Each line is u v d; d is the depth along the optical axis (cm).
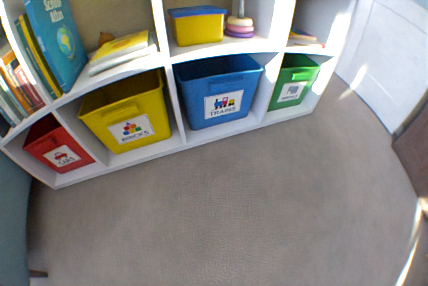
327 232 42.9
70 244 38.5
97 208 48.7
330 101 85.4
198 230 46.6
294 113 72.4
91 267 35.3
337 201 49.2
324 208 48.3
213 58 69.7
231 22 39.1
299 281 34.4
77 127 39.1
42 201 46.4
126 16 43.1
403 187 46.3
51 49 18.8
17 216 23.9
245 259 40.9
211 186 55.3
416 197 39.6
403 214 37.4
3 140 20.8
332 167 58.1
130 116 46.4
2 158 22.4
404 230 32.2
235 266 39.7
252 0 39.4
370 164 57.6
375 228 38.9
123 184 55.0
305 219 46.8
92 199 50.6
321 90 63.0
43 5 10.6
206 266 39.9
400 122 58.2
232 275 38.0
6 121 21.5
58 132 36.6
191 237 45.2
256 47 37.3
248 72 47.6
